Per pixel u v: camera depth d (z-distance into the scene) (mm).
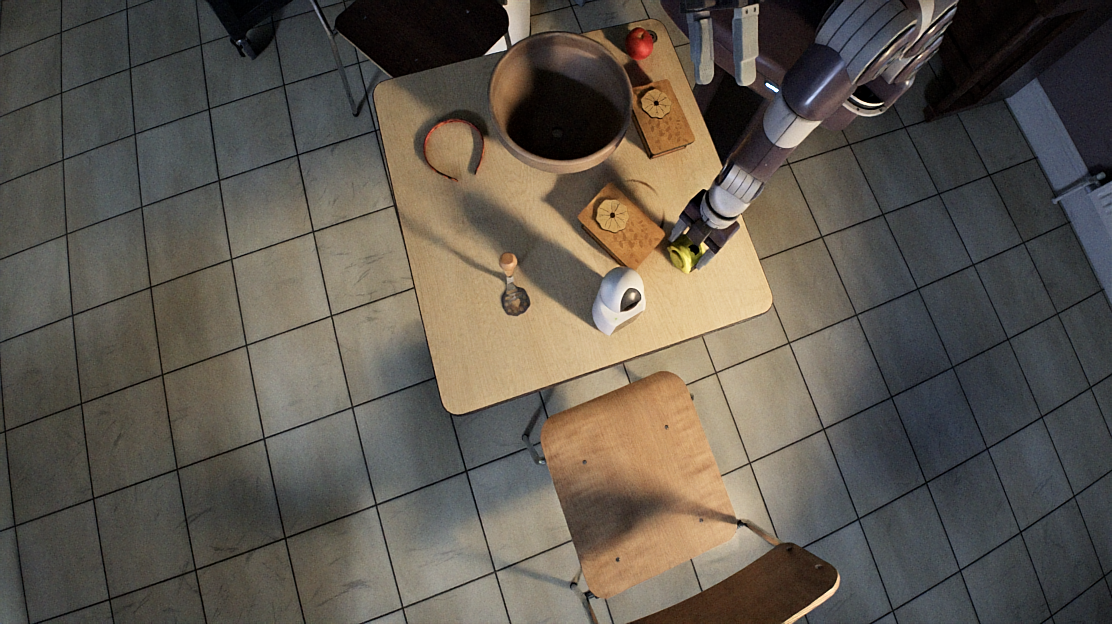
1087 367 1862
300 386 1640
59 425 1546
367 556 1533
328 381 1651
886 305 1858
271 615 1470
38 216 1707
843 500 1675
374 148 1861
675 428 1248
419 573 1533
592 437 1230
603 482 1206
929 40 625
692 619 914
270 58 1925
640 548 1176
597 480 1206
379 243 1775
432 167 1041
